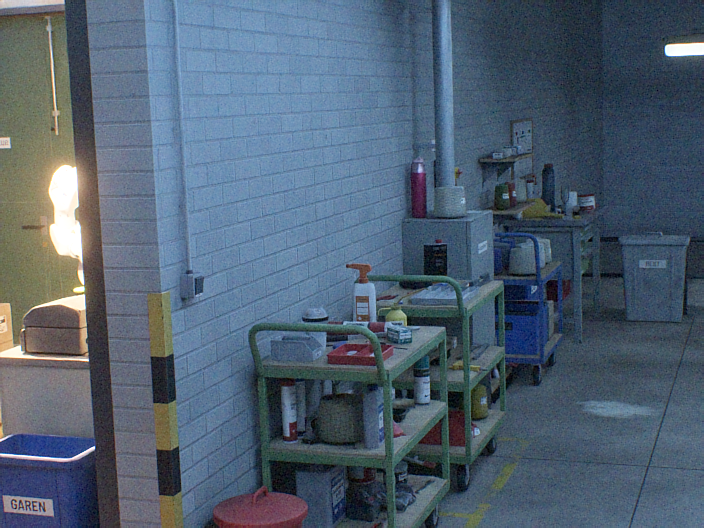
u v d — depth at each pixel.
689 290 10.384
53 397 4.216
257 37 4.311
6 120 7.490
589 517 4.947
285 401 4.305
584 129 12.143
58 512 3.947
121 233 3.661
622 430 6.193
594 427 6.267
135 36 3.548
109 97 3.607
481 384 5.803
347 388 5.292
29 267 7.591
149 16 3.554
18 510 4.004
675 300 8.952
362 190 5.457
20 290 7.639
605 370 7.533
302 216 4.752
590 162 12.589
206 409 3.950
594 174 12.896
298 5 4.685
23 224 7.560
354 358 4.170
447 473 4.876
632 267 9.006
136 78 3.567
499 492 5.299
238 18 4.154
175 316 3.734
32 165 7.474
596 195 13.070
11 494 4.001
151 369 3.691
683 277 8.919
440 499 4.761
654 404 6.679
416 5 6.264
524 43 9.075
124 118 3.600
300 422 4.379
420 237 6.028
